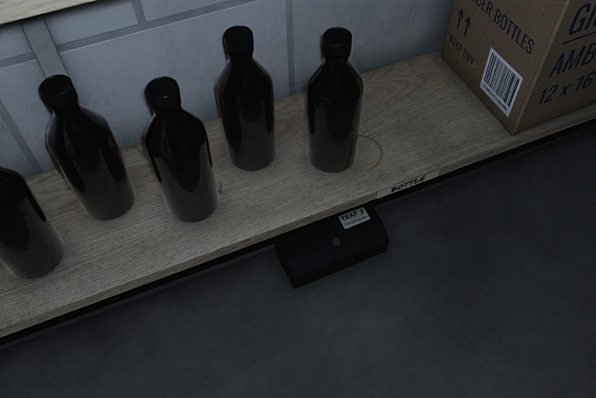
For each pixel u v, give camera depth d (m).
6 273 0.727
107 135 0.683
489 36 0.823
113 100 0.796
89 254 0.743
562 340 1.111
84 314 1.149
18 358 1.096
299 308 1.154
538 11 0.720
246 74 0.700
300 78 0.912
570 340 1.111
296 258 1.152
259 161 0.805
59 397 1.052
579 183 1.336
